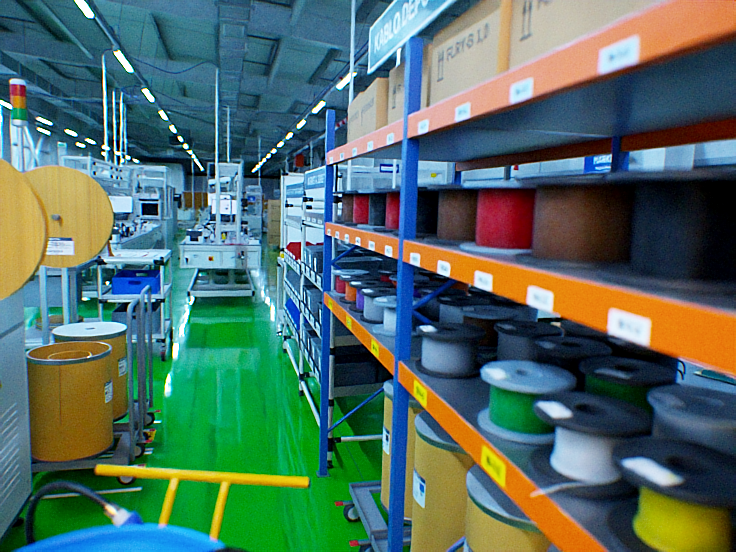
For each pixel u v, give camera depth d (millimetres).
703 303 664
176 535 1070
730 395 1133
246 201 20524
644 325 731
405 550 2556
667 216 795
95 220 2397
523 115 1494
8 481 2407
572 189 1017
